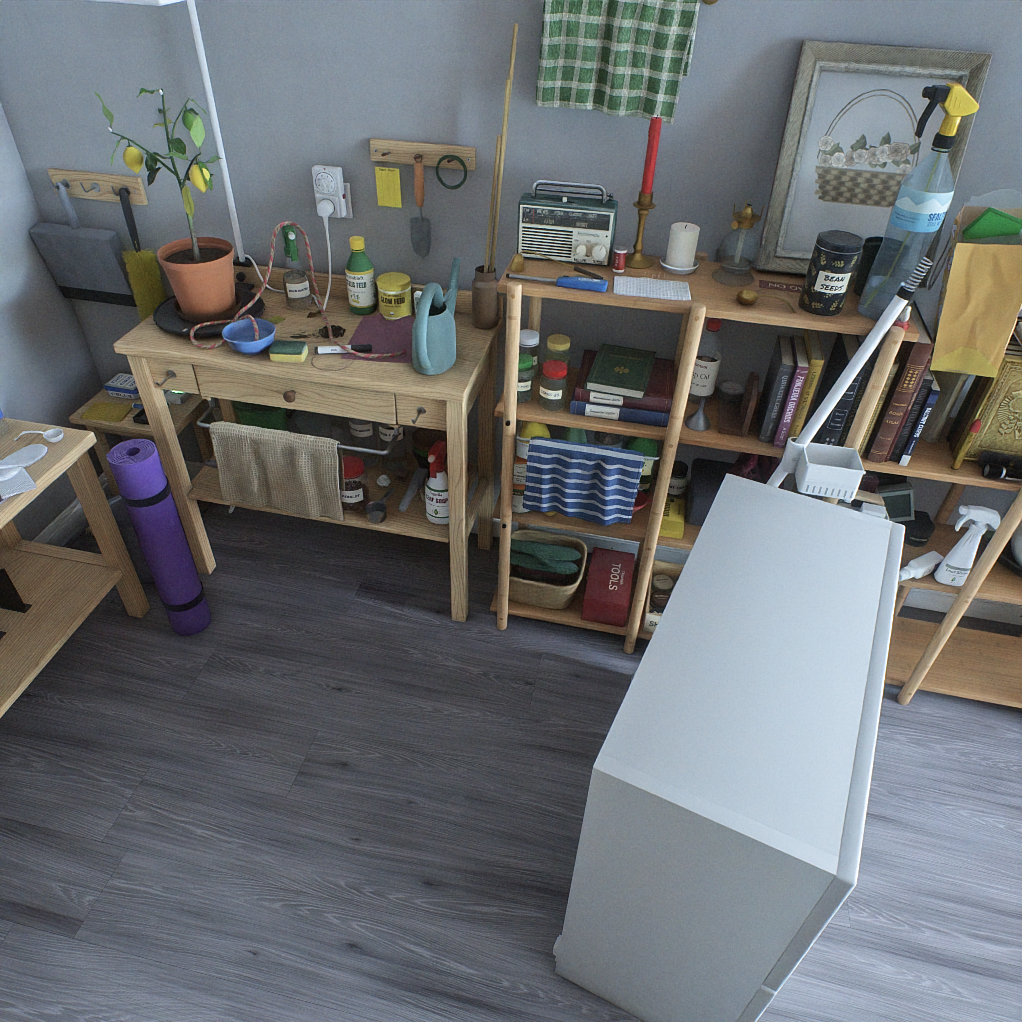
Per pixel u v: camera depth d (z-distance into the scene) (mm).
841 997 1521
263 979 1516
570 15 1519
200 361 1815
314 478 1934
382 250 1999
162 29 1770
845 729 1107
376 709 2008
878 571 1363
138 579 2177
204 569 2355
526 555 2219
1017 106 1514
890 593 1321
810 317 1502
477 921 1611
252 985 1508
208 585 2333
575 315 1997
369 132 1816
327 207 1872
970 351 1476
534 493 1856
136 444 1851
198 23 1713
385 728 1965
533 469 1811
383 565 2421
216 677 2072
